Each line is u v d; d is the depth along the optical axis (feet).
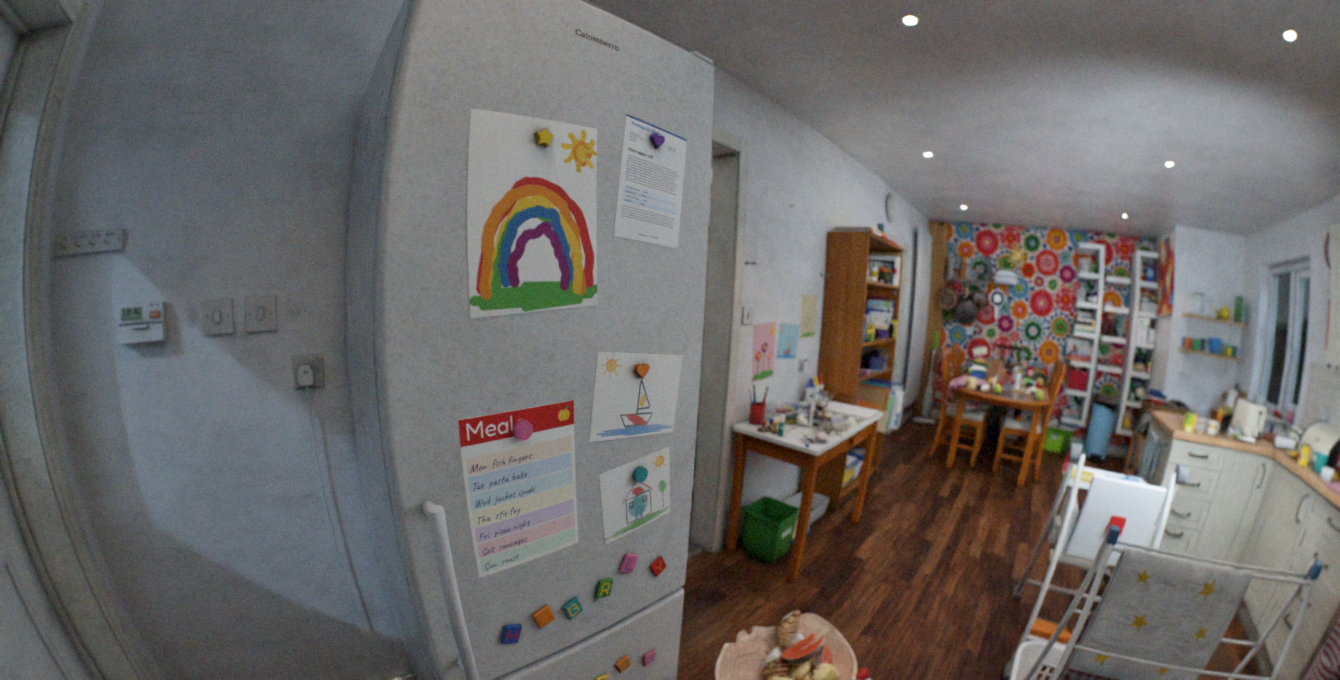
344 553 3.174
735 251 6.582
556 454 2.210
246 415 2.518
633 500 2.648
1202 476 3.704
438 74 1.495
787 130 7.316
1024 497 8.599
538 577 2.204
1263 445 2.686
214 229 2.160
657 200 2.467
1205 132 2.826
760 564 6.937
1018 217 11.838
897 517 8.361
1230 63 1.406
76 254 1.185
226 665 2.101
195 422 2.170
